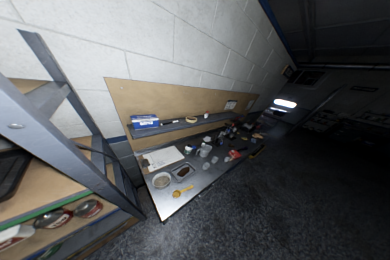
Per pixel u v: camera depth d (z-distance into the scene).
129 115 0.558
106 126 0.549
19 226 0.350
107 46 0.372
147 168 0.695
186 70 0.611
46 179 0.306
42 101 0.191
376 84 3.239
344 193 1.692
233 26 0.605
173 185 0.621
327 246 1.030
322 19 2.126
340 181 1.942
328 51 3.396
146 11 0.371
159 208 0.505
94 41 0.347
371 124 3.513
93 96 0.438
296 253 0.945
